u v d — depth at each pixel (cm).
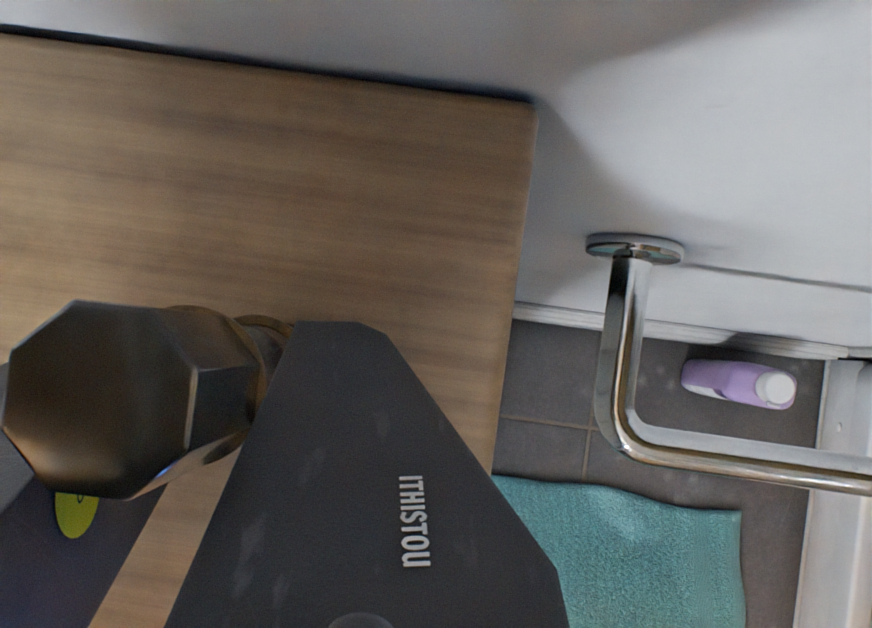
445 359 16.0
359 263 16.1
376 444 8.5
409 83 17.0
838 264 32.7
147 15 15.1
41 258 16.3
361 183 16.2
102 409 7.2
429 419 9.0
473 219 16.1
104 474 7.2
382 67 16.2
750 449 32.9
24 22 16.5
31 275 16.2
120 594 16.0
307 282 16.1
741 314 63.1
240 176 16.2
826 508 92.7
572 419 97.4
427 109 16.2
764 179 20.8
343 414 9.1
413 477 7.9
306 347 10.9
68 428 7.2
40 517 8.0
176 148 16.3
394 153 16.2
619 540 95.9
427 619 6.1
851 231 25.8
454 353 16.0
